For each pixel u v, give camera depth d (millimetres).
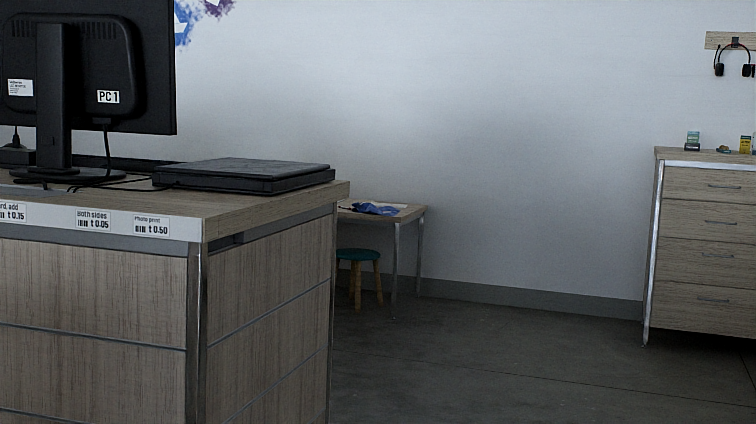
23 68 1741
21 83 1749
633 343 4069
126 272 1348
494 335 4099
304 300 1760
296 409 1769
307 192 1686
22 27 1723
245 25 4983
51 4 1733
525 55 4525
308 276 1772
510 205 4646
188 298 1318
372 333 4037
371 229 4903
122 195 1498
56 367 1412
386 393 3226
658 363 3766
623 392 3360
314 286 1823
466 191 4709
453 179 4723
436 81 4685
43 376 1422
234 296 1434
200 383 1336
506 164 4625
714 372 3672
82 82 1707
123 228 1320
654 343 4086
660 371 3652
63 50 1651
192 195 1542
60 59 1652
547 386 3390
